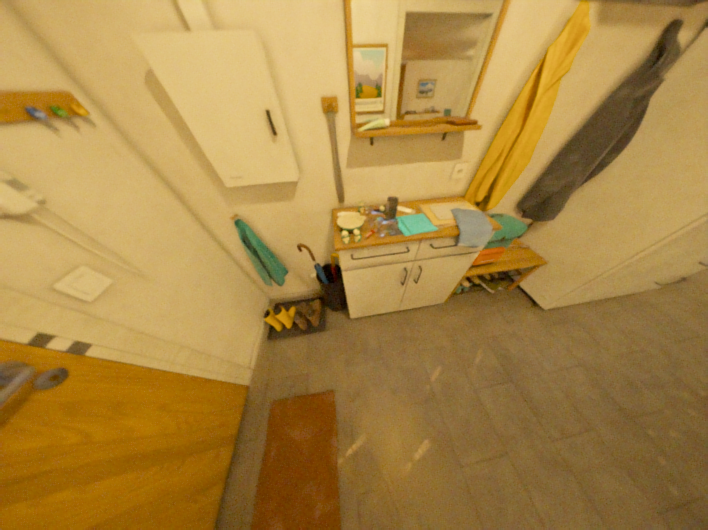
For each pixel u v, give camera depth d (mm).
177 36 454
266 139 656
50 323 431
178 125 655
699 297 1549
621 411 1024
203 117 581
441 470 889
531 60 682
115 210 598
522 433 974
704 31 677
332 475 881
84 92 553
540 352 1268
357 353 1302
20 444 370
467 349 1299
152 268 692
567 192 1063
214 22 502
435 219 903
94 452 472
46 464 397
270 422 1033
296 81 623
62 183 486
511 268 1286
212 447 832
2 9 416
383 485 860
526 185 1147
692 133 736
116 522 492
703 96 701
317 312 1437
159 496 601
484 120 818
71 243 489
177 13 481
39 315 417
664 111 792
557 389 1110
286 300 1658
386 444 961
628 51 706
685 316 1426
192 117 576
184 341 781
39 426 396
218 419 889
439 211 951
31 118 439
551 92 700
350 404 1090
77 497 433
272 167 731
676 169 785
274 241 1150
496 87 730
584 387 1113
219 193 866
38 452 389
